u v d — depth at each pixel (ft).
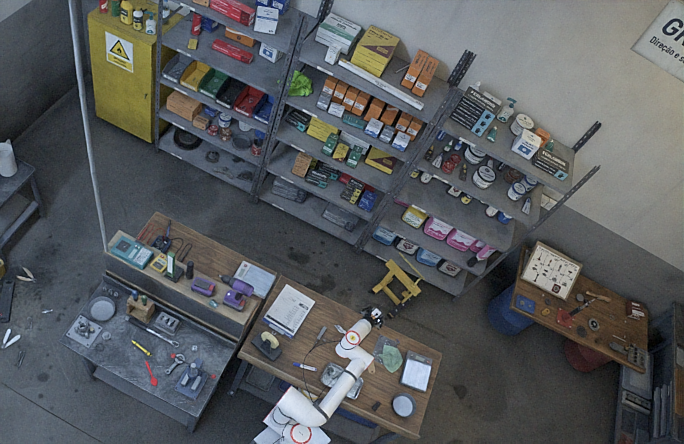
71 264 12.531
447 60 11.239
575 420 14.050
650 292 14.050
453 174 11.911
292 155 14.251
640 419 13.982
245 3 11.205
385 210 13.276
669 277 13.349
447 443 12.718
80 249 12.818
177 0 10.664
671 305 14.096
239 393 12.031
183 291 8.928
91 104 15.407
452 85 11.552
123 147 14.885
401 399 9.965
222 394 11.904
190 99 13.792
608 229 12.993
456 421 13.117
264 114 12.986
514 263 15.334
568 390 14.547
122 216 13.676
